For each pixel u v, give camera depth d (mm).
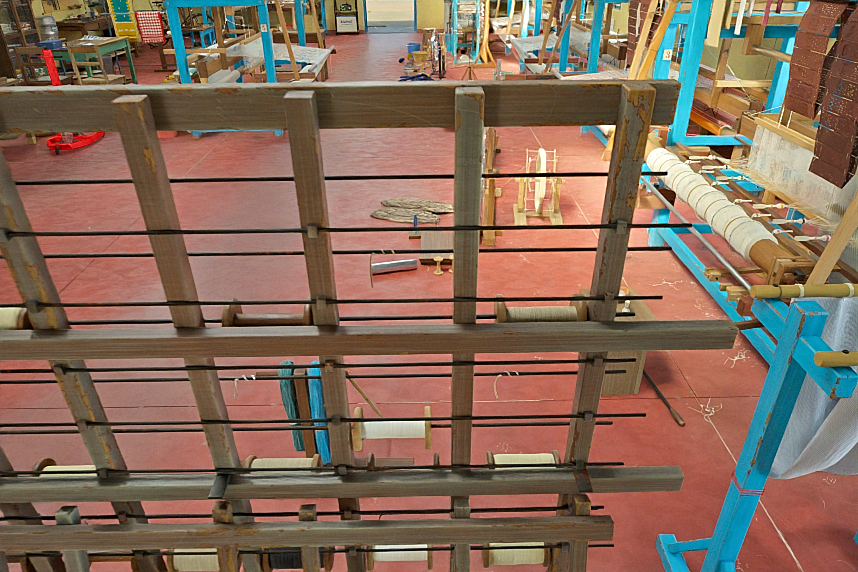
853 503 2259
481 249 713
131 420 2693
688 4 4304
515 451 2513
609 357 2710
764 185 3084
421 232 4416
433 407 2760
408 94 615
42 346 712
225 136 6908
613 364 2732
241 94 612
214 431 819
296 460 906
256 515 905
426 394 2842
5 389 2890
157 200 641
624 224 658
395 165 5913
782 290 1400
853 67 2191
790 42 4421
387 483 848
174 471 852
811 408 1530
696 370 2989
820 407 1556
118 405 2784
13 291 3740
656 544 2093
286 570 2032
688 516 2215
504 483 852
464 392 790
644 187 3898
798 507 2245
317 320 726
